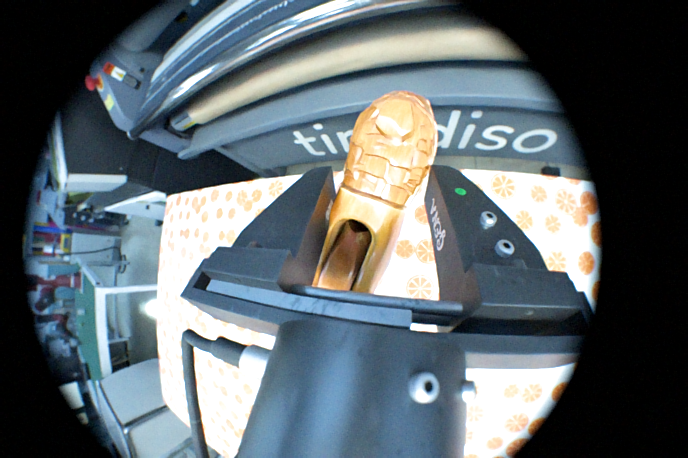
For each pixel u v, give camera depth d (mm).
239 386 366
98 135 451
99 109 429
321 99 394
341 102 372
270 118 454
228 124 529
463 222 64
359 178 98
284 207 93
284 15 183
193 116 450
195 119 460
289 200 96
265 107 467
